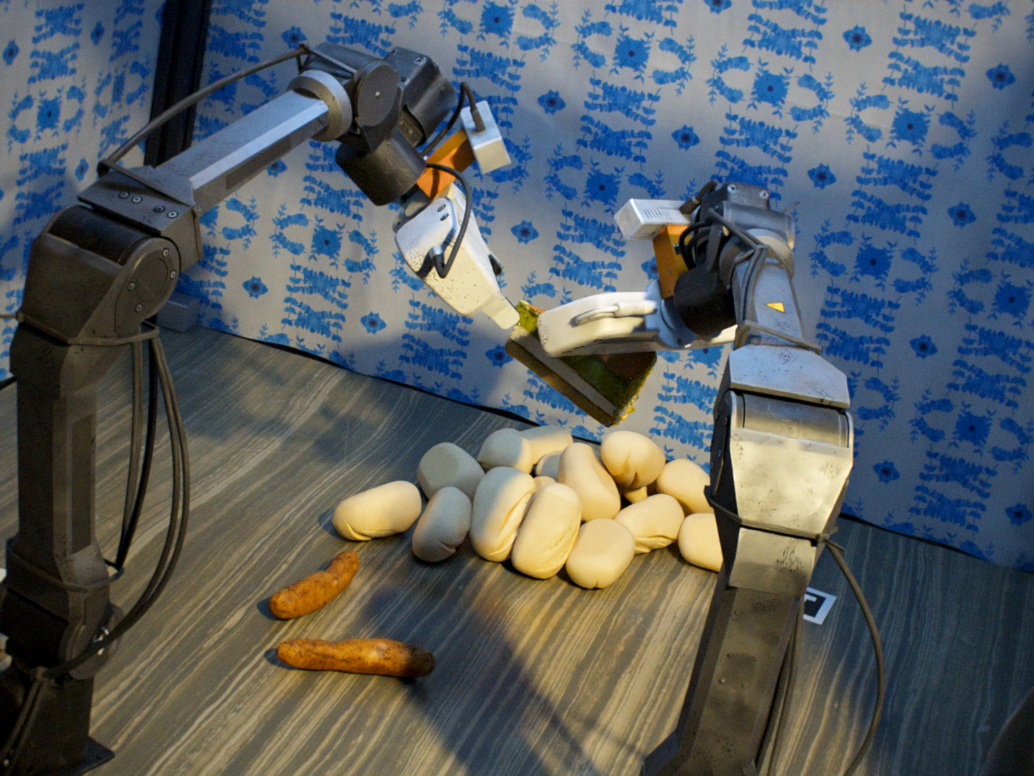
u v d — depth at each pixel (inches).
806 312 80.18
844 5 75.61
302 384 84.61
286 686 61.08
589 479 73.67
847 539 80.66
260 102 84.29
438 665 64.28
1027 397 78.69
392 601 67.80
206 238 87.13
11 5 70.31
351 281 86.13
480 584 70.35
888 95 76.30
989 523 80.98
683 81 78.86
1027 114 75.04
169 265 48.92
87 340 47.65
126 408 78.48
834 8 75.78
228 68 84.01
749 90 78.21
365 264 85.48
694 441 84.05
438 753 59.23
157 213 48.71
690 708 47.16
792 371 47.54
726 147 79.33
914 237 78.10
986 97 75.17
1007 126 75.29
